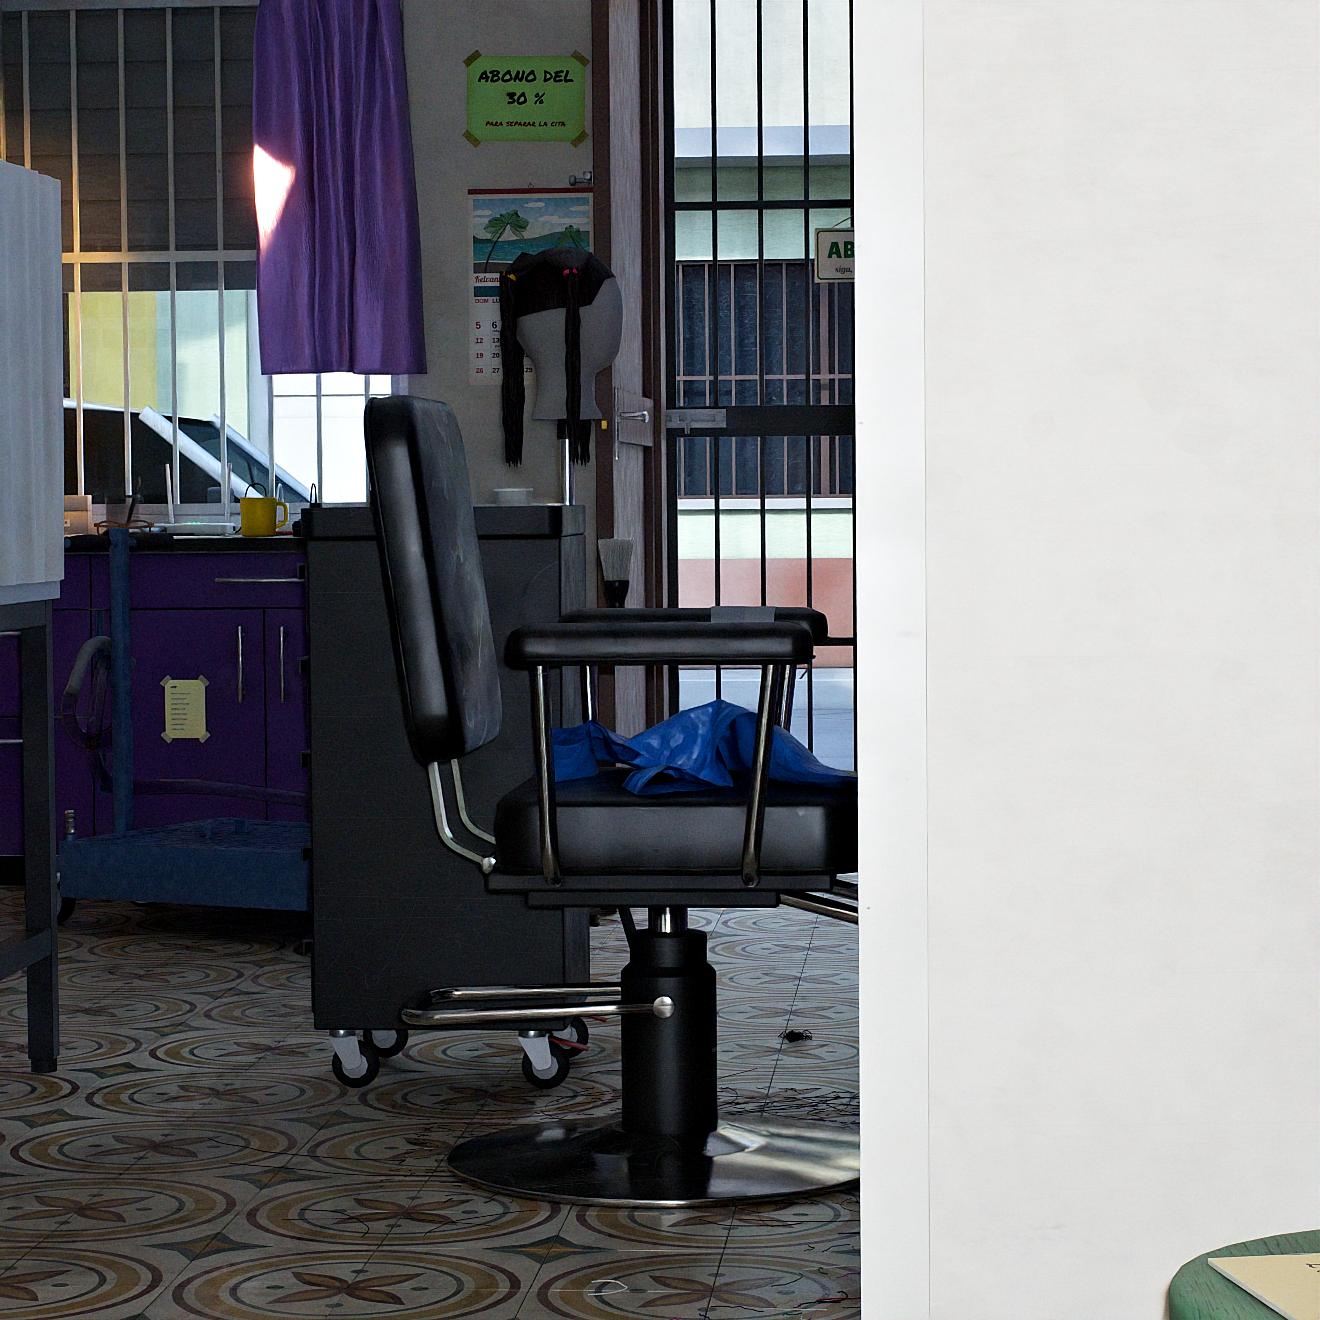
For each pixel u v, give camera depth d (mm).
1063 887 2102
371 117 7990
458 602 4262
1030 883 2104
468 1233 3995
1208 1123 2102
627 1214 4094
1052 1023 2107
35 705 5120
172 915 7092
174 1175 4354
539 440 8041
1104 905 2101
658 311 8000
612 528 6997
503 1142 4448
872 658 2102
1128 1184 2108
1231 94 2071
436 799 4292
